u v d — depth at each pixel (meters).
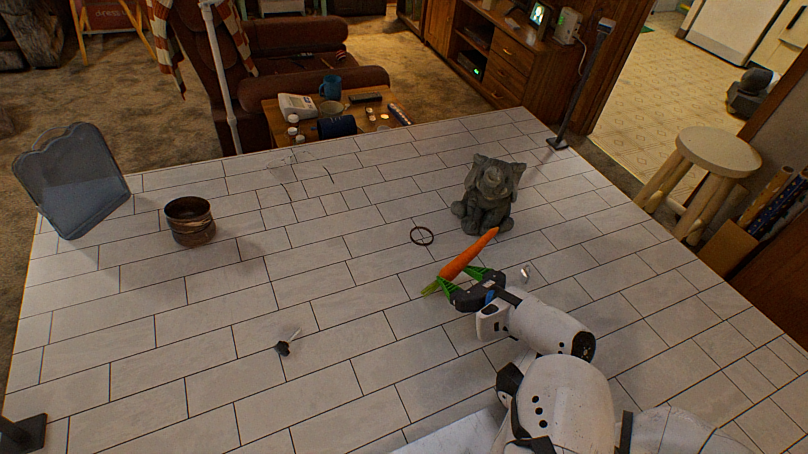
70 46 3.291
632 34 2.580
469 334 0.937
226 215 1.118
